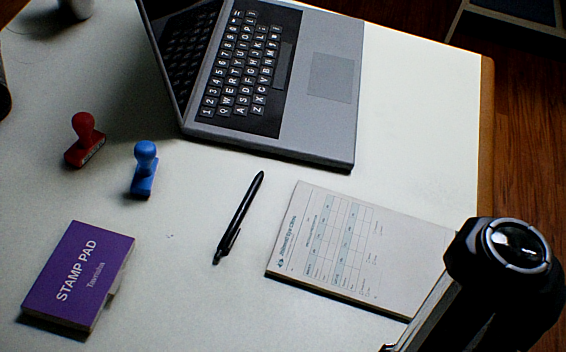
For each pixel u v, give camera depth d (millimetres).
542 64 2419
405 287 697
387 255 722
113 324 616
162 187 738
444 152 866
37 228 672
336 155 802
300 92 870
